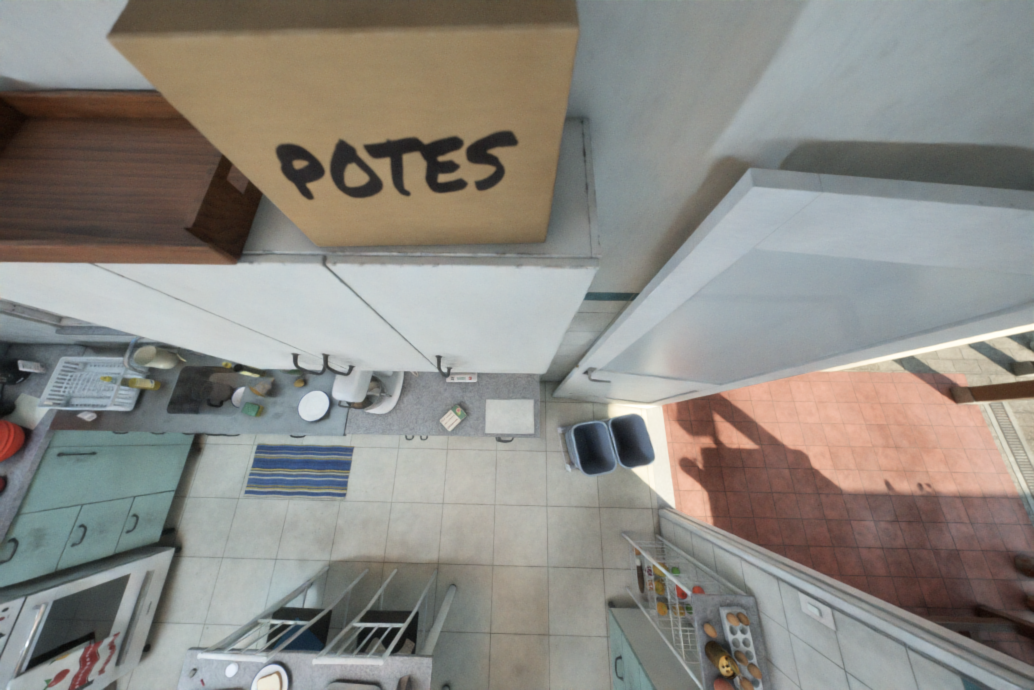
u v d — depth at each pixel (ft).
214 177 1.087
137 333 2.097
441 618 5.430
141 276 1.317
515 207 1.008
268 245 1.212
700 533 5.485
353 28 0.572
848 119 1.416
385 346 2.279
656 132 1.494
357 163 0.838
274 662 4.299
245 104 0.688
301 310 1.645
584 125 1.401
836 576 6.647
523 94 0.676
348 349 2.381
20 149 1.364
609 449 5.969
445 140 0.773
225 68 0.622
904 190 1.277
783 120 1.426
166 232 1.213
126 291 1.463
